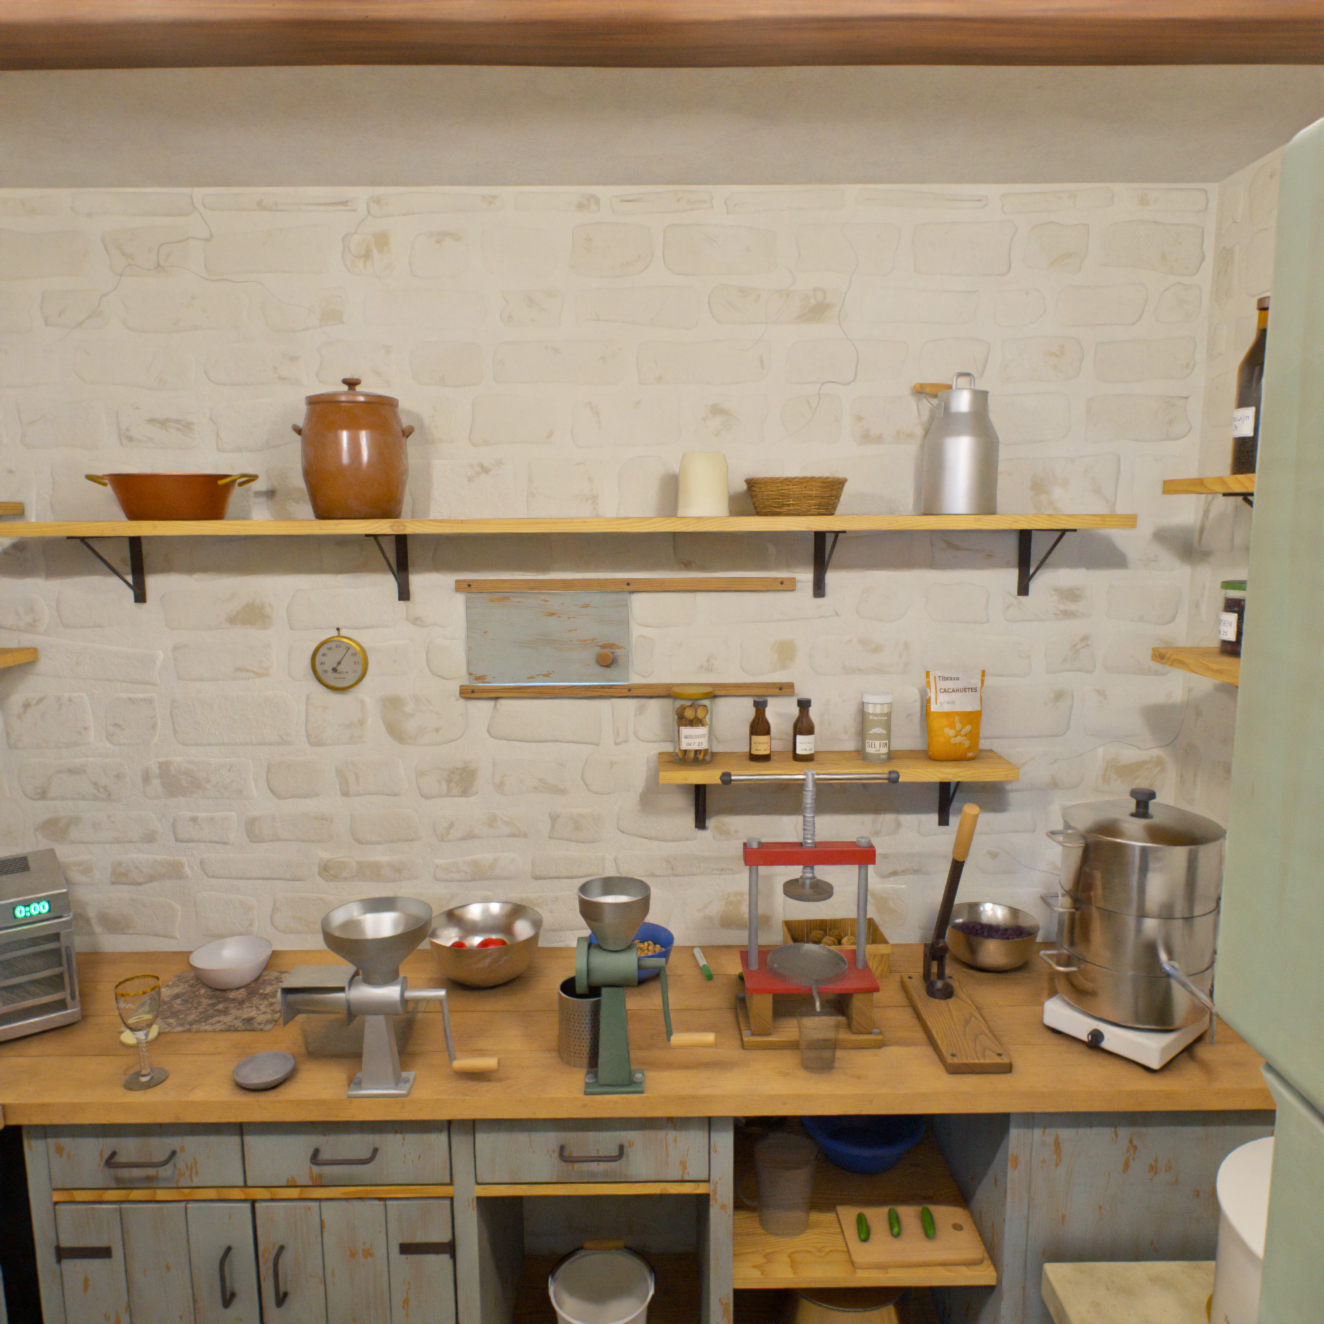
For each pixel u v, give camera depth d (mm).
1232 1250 1227
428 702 2140
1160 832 1684
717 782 1996
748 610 2117
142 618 2110
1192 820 1729
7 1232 2292
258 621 2113
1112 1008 1726
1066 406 2060
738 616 2119
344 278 2013
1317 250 110
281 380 2039
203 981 2008
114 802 2173
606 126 1687
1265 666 120
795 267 2017
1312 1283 146
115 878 2192
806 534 2098
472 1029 1867
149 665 2123
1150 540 2103
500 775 2168
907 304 2025
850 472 2077
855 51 1115
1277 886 117
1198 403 2066
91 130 1688
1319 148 109
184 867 2193
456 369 2037
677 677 2142
